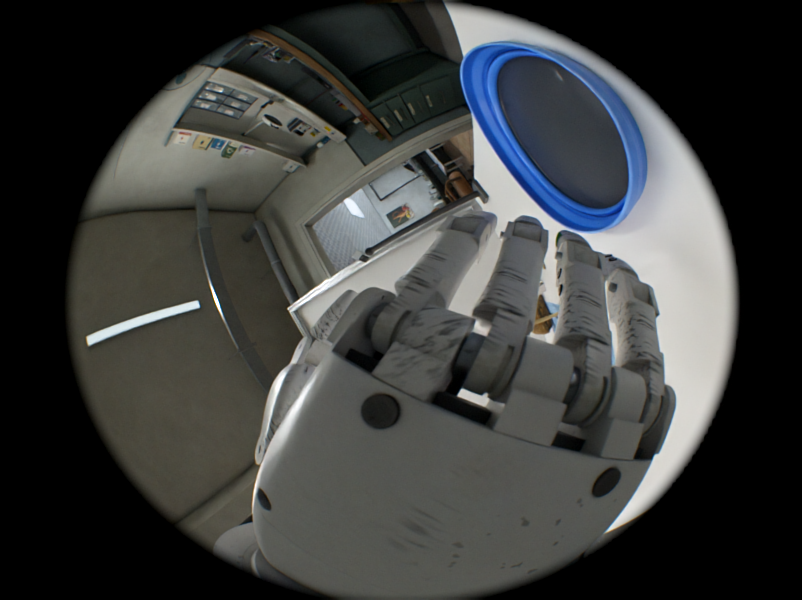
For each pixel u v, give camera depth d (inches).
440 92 31.74
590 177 3.38
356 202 168.78
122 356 14.46
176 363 31.25
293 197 70.44
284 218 74.27
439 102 37.02
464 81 3.21
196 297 44.73
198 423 28.31
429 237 27.11
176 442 18.38
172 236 38.47
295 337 76.25
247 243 71.66
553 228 8.48
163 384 24.55
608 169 2.43
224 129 26.39
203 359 39.98
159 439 13.95
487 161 10.65
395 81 28.73
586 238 5.88
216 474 21.89
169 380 26.91
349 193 65.85
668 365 2.19
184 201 40.28
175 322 35.35
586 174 3.45
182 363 33.08
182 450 18.38
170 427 19.62
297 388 2.57
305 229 71.78
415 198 193.19
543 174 5.83
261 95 19.55
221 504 12.81
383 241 21.73
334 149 59.75
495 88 3.26
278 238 77.72
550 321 17.62
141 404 14.70
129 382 13.90
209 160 33.79
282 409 2.27
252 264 71.03
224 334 50.09
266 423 2.18
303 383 2.68
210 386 38.07
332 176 62.99
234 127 28.42
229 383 44.13
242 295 62.09
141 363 20.24
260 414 47.32
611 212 3.22
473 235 2.18
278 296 77.56
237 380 47.04
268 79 17.07
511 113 4.19
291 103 28.23
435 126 47.38
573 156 3.37
